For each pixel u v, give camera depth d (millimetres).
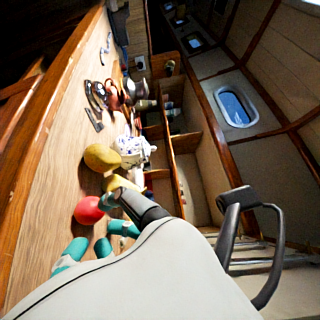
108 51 387
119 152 320
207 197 819
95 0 436
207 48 869
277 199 437
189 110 955
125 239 327
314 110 380
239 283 147
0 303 70
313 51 367
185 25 1170
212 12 889
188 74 835
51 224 136
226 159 536
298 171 438
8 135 140
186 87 933
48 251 127
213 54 846
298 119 436
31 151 111
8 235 84
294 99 462
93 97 252
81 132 217
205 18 1005
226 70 725
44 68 442
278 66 500
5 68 442
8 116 150
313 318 81
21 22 529
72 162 186
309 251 157
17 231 90
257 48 584
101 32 364
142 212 53
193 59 906
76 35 234
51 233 134
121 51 652
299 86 434
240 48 699
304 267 149
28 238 109
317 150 408
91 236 208
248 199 66
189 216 810
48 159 143
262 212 442
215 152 611
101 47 336
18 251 98
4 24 525
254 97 611
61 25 365
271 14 467
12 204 90
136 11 557
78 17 354
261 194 463
